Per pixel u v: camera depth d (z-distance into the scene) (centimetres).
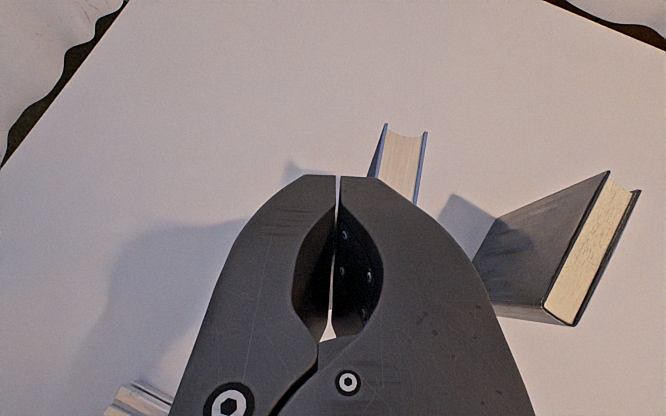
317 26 59.0
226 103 55.4
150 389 45.3
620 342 50.0
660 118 57.8
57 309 48.0
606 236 30.9
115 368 46.8
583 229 31.0
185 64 56.6
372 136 55.2
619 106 58.0
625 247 52.9
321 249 10.8
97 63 56.0
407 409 5.7
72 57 153.4
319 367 7.4
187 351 47.5
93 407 45.7
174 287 49.2
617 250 52.8
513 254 39.6
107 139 53.4
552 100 57.7
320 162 53.9
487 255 47.0
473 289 7.7
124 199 51.6
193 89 55.7
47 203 51.0
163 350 47.4
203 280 49.6
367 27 59.3
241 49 57.5
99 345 47.3
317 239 10.1
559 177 54.9
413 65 58.1
